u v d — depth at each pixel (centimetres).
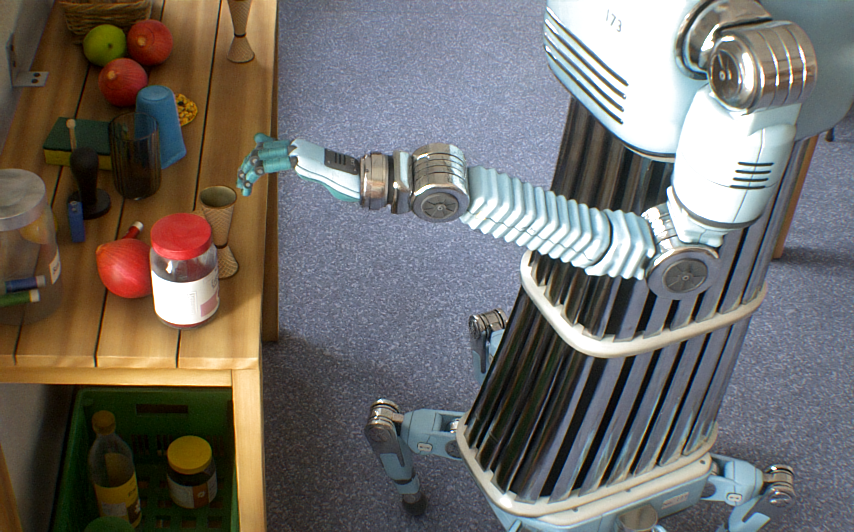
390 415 207.7
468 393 247.2
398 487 217.8
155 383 143.3
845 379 256.6
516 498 188.8
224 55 188.1
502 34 357.1
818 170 315.8
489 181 137.9
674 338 172.4
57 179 162.0
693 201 137.9
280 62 337.5
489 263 278.2
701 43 130.2
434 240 283.1
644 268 146.1
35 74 180.4
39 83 179.0
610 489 192.0
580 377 174.0
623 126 144.7
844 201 306.1
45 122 171.8
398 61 341.7
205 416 207.0
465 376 250.8
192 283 137.1
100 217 156.4
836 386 254.9
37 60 184.3
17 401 184.8
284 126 314.0
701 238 143.0
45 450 205.6
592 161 159.7
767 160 131.4
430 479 229.7
